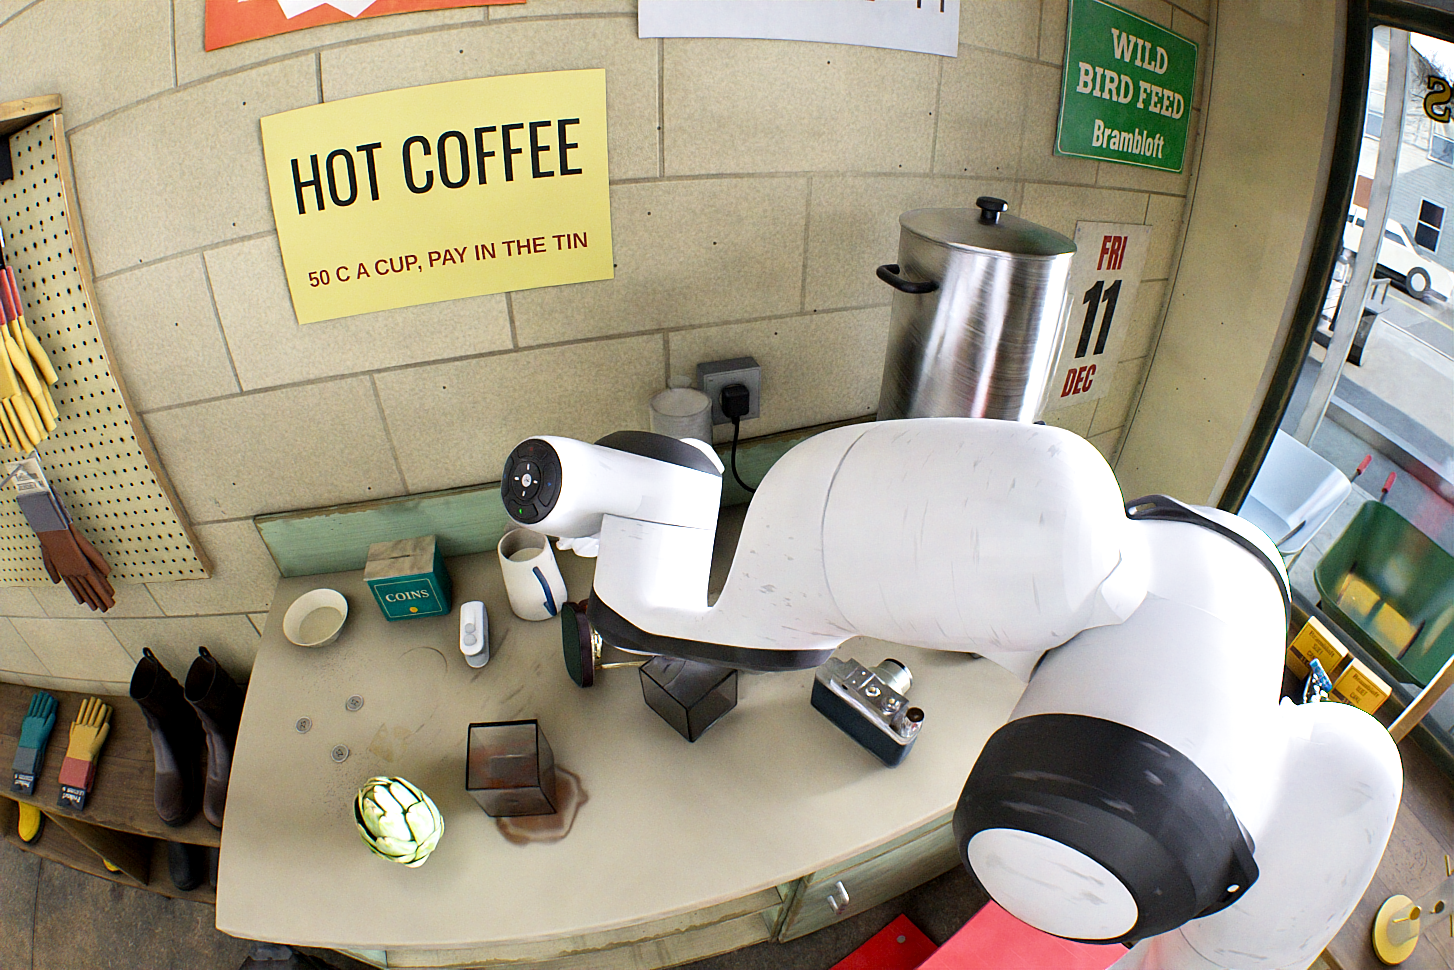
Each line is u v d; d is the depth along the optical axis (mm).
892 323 766
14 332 337
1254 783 117
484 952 546
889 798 516
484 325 698
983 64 770
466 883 396
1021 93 814
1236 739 125
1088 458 200
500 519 812
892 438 252
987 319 644
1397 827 403
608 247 710
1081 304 1074
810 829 487
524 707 600
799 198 774
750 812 505
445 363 699
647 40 614
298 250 562
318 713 530
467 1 518
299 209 543
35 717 459
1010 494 193
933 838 681
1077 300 1064
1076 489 189
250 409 612
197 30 394
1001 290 625
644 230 720
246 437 623
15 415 343
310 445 668
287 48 459
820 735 591
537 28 564
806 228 797
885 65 725
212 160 471
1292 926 91
